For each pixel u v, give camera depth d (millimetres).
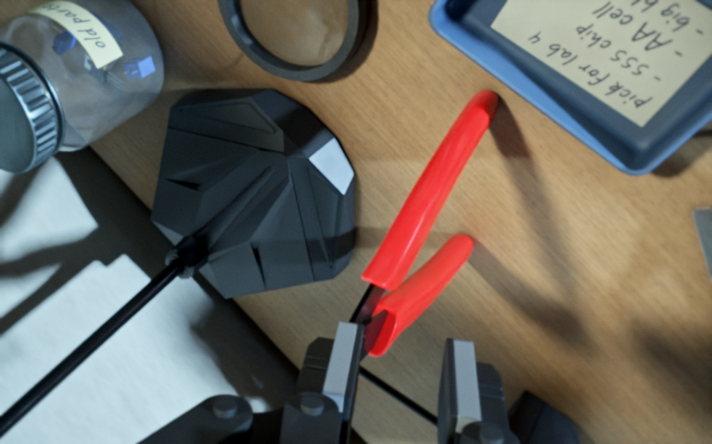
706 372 295
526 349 338
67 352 396
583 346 321
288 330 425
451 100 299
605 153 256
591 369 324
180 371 423
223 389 430
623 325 305
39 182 439
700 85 244
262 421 167
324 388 173
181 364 425
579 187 287
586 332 316
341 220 346
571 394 336
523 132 289
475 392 175
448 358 189
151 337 424
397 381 396
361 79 318
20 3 417
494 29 272
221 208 365
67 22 339
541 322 327
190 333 438
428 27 289
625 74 255
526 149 291
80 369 395
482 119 274
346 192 341
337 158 338
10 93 314
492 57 269
